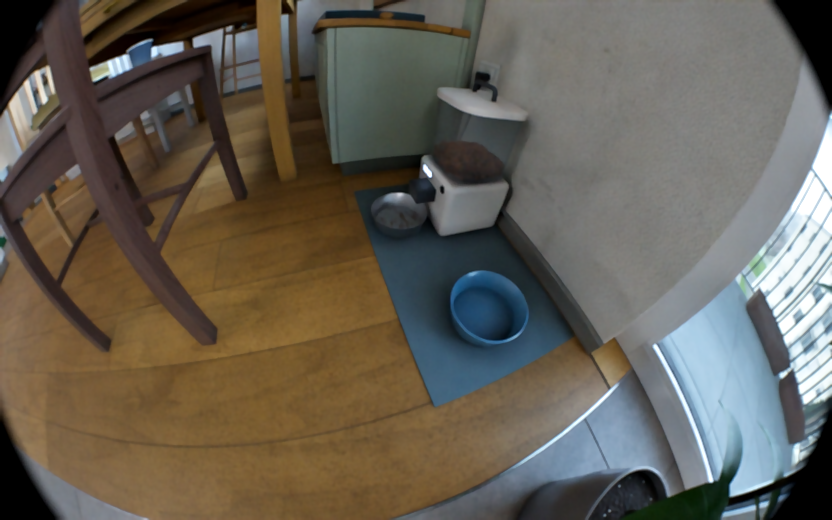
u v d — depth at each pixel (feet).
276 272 1.603
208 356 1.134
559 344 1.449
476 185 1.700
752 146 0.279
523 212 1.879
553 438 1.057
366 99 1.854
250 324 1.328
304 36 4.846
